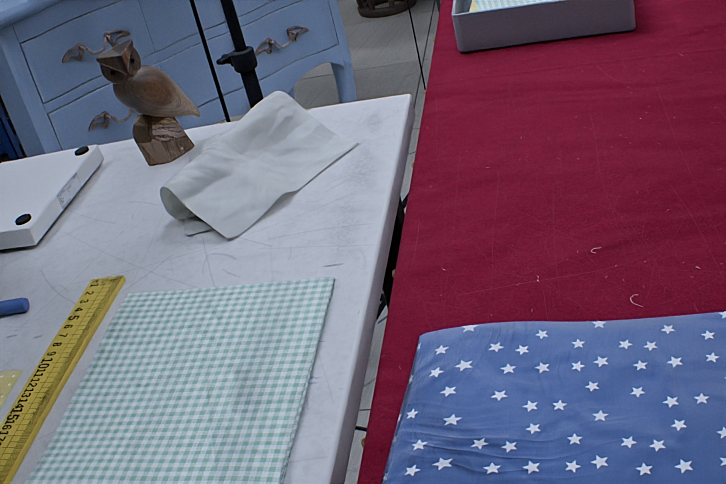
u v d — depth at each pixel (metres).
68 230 0.710
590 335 0.356
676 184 0.550
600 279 0.482
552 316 0.464
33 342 0.566
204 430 0.444
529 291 0.488
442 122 0.714
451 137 0.686
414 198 0.613
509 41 0.830
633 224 0.521
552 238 0.529
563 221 0.543
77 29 1.623
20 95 1.612
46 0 1.541
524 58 0.802
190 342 0.516
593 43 0.800
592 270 0.491
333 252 0.580
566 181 0.585
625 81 0.708
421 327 0.483
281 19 1.900
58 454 0.449
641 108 0.657
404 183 2.248
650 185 0.556
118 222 0.699
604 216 0.537
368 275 0.546
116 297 0.594
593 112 0.669
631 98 0.677
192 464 0.420
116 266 0.633
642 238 0.506
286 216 0.639
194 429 0.446
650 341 0.344
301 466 0.413
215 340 0.513
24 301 0.602
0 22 1.496
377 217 0.607
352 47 3.331
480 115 0.710
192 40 1.784
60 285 0.628
